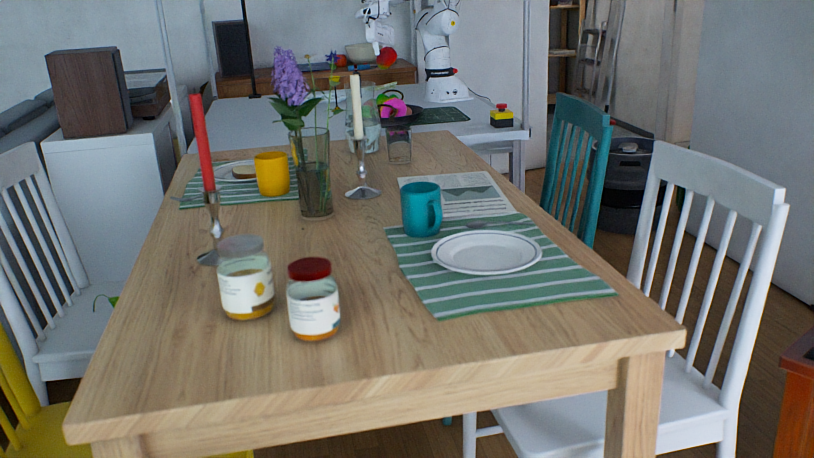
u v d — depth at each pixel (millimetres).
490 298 1103
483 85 4115
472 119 2627
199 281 1223
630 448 1067
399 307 1093
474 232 1323
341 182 1758
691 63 4493
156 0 2062
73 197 2368
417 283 1162
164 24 2086
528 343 970
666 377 1388
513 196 1586
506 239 1294
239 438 941
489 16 3988
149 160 2377
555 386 1021
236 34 3562
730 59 2835
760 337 2375
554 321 1026
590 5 5593
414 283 1163
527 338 984
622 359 1027
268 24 3881
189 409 866
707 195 1360
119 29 3735
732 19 2794
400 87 3419
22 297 1608
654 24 4792
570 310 1056
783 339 2356
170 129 2848
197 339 1027
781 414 1329
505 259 1230
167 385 914
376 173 1820
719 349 1312
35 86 3746
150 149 2365
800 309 2547
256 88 3571
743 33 2739
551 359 954
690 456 1829
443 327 1025
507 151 2441
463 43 3987
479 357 942
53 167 2321
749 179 1224
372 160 1947
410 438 1954
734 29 2789
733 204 1281
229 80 3532
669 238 3246
